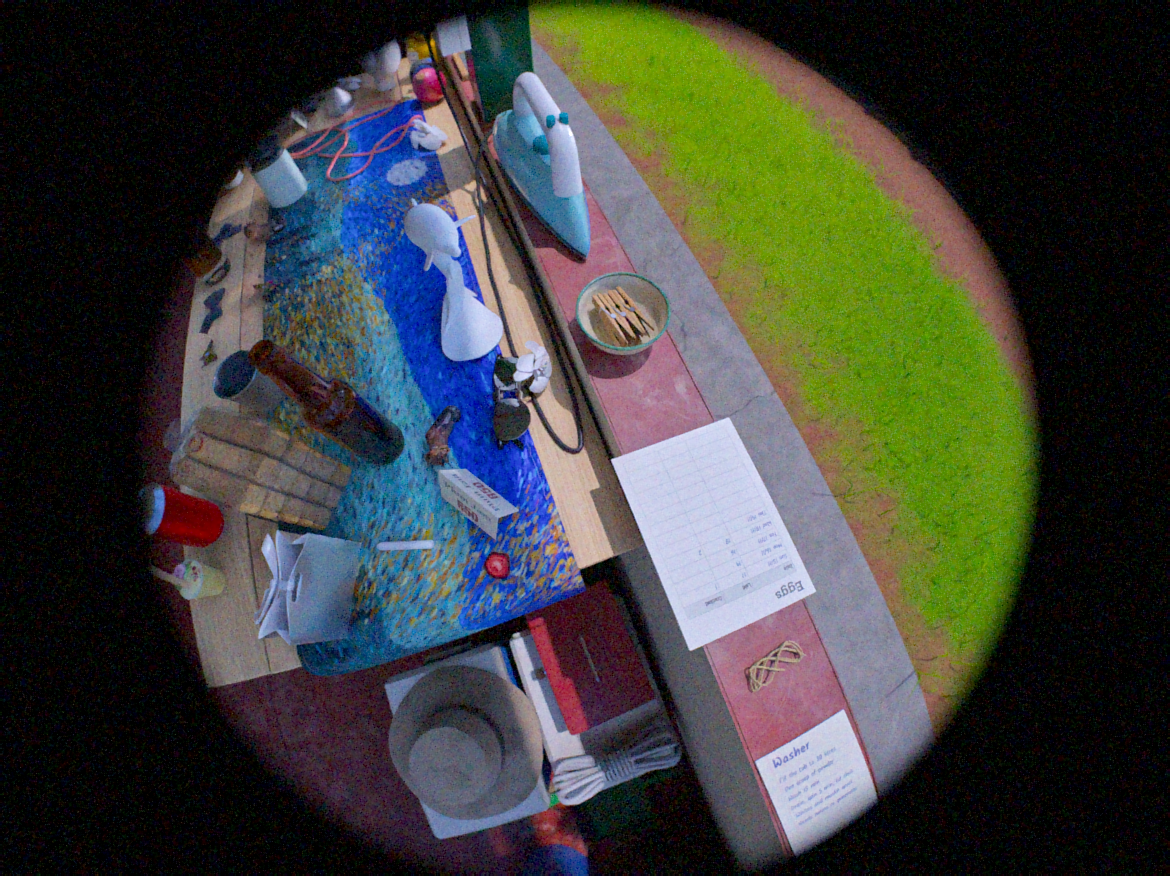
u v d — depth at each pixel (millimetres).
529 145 505
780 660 368
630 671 743
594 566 1219
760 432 1369
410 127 747
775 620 386
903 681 1096
